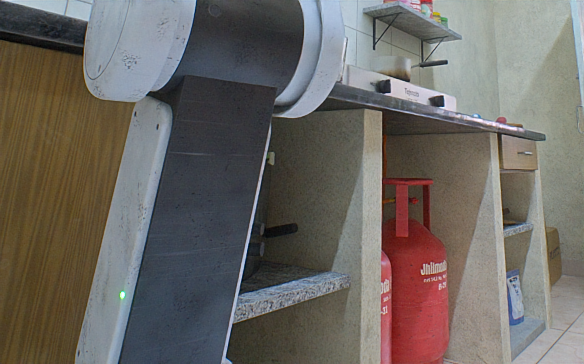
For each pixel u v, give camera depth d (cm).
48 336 53.8
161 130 41.5
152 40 37.6
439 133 192.5
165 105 42.9
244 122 46.0
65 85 59.3
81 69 61.1
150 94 47.5
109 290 42.4
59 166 57.4
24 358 51.7
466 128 168.4
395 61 177.0
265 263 117.1
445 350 154.2
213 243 44.4
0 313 50.6
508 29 375.6
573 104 334.5
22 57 55.9
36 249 54.2
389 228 165.2
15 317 51.6
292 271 108.3
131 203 42.9
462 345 168.2
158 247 41.0
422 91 162.1
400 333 148.0
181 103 41.9
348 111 117.6
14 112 54.4
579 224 314.1
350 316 103.5
